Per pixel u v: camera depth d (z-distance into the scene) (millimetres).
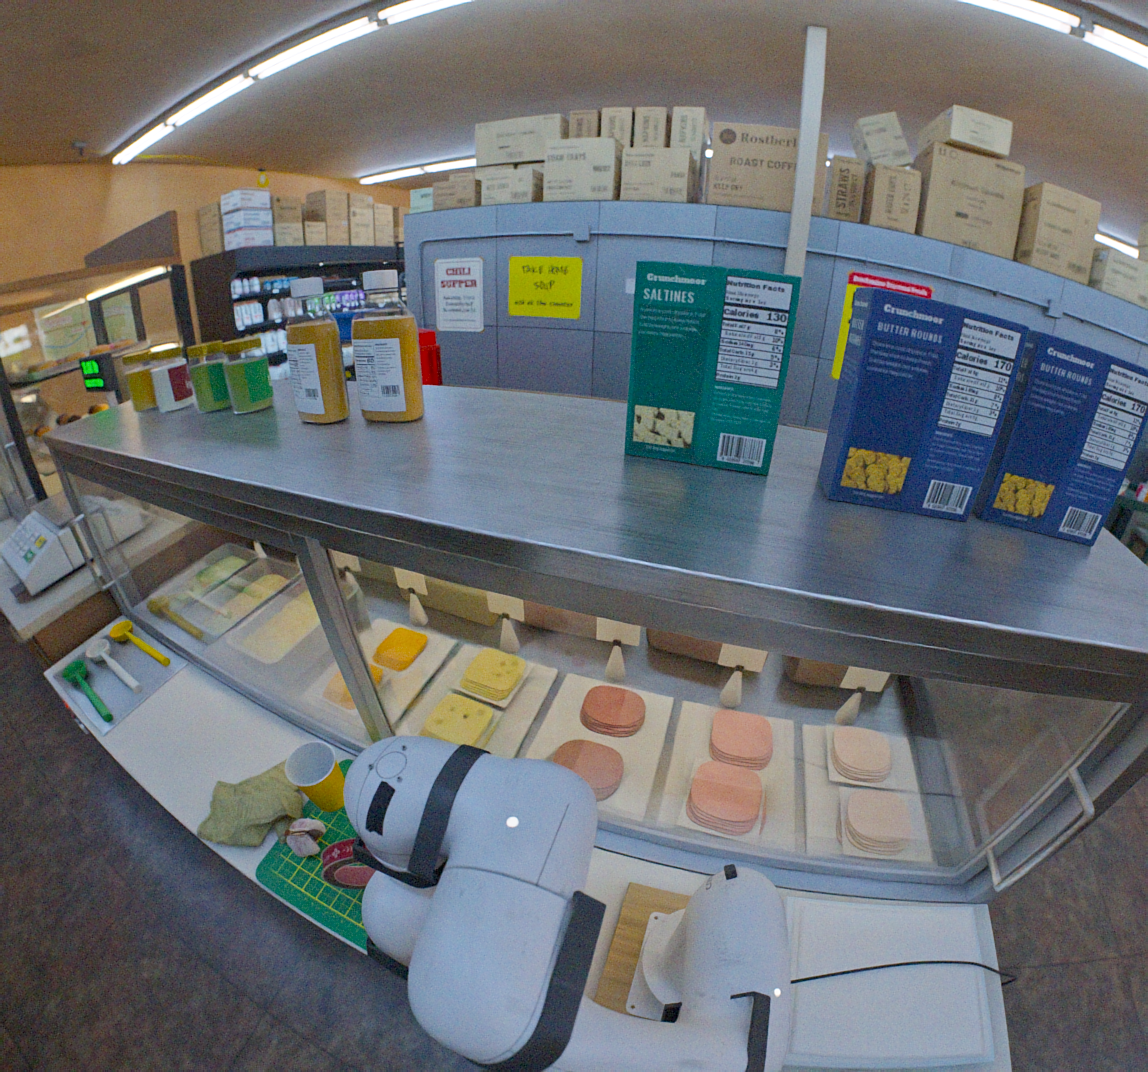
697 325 427
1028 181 2999
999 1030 307
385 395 560
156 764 549
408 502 385
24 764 952
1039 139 2165
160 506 519
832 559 343
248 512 443
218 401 644
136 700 640
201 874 923
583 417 633
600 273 2941
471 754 259
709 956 255
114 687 649
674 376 457
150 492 514
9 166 1517
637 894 507
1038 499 396
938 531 398
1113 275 1995
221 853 464
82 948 584
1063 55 1196
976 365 347
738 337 423
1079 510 382
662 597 335
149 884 832
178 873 898
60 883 697
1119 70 1072
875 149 2488
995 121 1927
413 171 5175
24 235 1904
